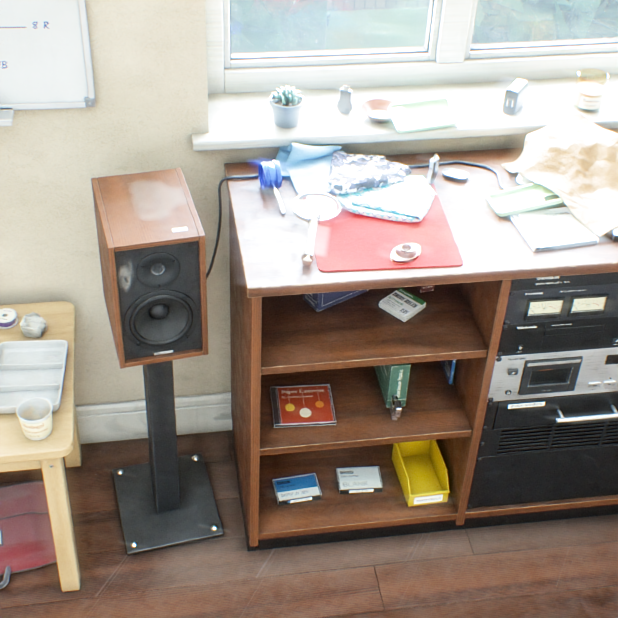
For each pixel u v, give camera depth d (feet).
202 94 7.537
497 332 7.284
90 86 7.309
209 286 8.619
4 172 7.676
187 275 7.011
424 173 7.795
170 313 7.273
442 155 8.002
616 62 8.614
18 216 7.923
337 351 7.326
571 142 7.742
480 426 7.858
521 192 7.550
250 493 7.920
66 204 7.923
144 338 7.227
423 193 7.485
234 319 8.284
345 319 7.598
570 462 8.354
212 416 9.480
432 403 8.105
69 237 8.109
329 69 8.230
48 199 7.872
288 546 8.637
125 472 9.095
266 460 8.827
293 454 8.891
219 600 8.226
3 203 7.834
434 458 8.778
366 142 7.866
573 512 8.955
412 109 7.929
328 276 6.786
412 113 7.911
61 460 7.369
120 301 6.988
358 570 8.494
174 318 7.276
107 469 9.210
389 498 8.564
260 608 8.185
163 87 7.456
